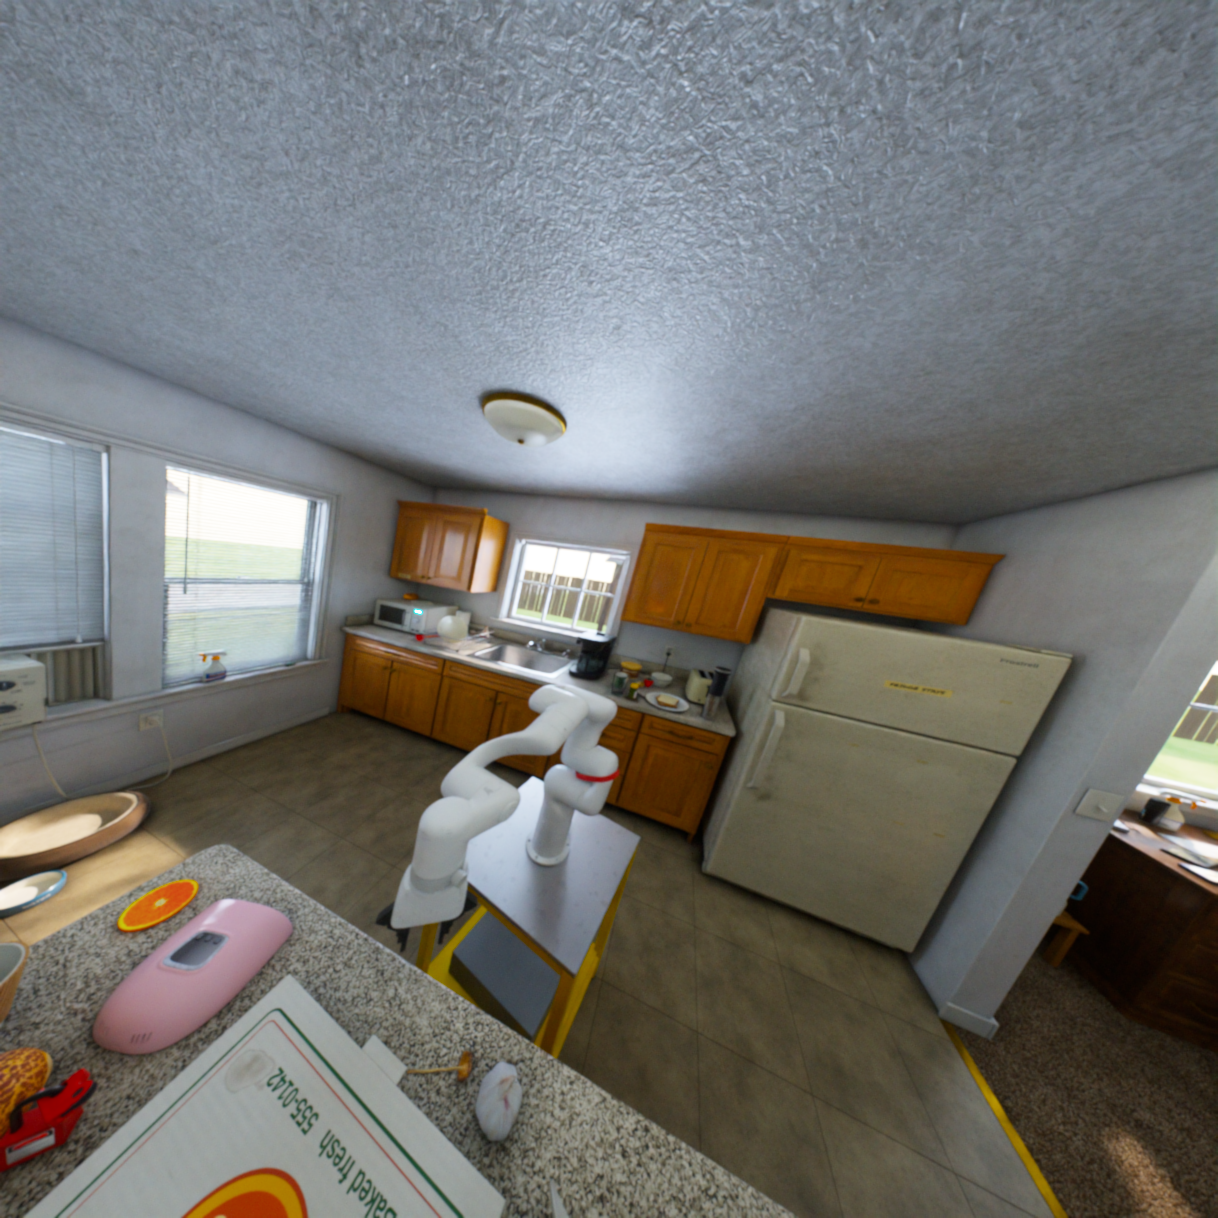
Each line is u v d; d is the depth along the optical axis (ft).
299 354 3.040
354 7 1.006
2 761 3.812
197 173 1.562
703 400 2.836
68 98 1.341
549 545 7.876
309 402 4.135
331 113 1.268
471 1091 1.210
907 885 3.772
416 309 2.247
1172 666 2.705
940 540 5.346
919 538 5.430
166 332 2.994
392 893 3.866
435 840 1.364
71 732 4.214
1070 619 3.395
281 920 1.575
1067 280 1.479
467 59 1.079
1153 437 2.465
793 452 3.575
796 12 0.905
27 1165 0.961
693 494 5.750
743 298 1.803
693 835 5.450
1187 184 1.125
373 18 1.022
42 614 3.815
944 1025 3.363
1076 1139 2.725
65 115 1.403
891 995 3.565
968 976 3.341
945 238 1.386
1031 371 2.016
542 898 2.383
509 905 2.302
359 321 2.457
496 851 2.711
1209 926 3.430
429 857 1.378
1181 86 0.934
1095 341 1.755
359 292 2.167
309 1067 1.147
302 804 4.938
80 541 3.909
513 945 3.016
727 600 5.491
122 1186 0.901
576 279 1.836
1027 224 1.298
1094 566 3.332
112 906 1.608
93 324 3.038
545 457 4.927
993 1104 2.852
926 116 1.058
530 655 7.428
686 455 4.081
